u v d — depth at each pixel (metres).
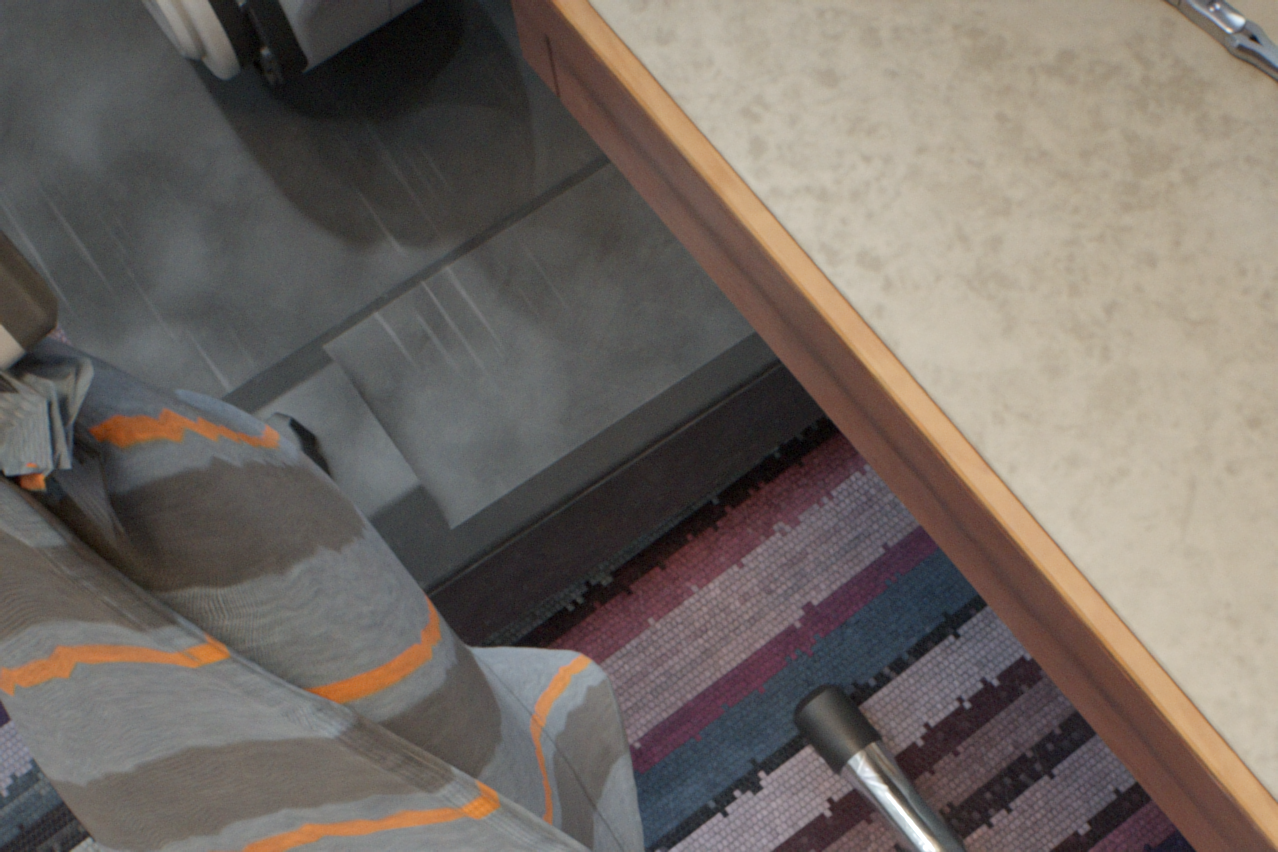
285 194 1.143
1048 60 0.532
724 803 1.251
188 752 0.284
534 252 1.113
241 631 0.274
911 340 0.516
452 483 1.087
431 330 1.104
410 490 1.065
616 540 1.197
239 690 0.256
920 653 1.271
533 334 1.104
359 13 1.038
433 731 0.318
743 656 1.269
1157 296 0.519
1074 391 0.514
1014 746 1.260
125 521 0.251
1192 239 0.522
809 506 1.289
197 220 1.140
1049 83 0.530
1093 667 0.521
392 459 1.068
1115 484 0.509
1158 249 0.521
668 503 1.197
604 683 0.498
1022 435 0.512
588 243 1.114
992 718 1.263
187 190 1.144
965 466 0.510
